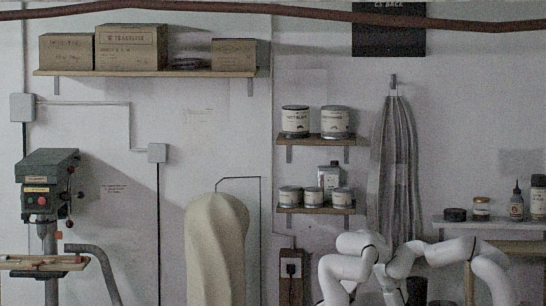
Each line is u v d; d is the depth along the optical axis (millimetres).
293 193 5292
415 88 5379
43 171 5156
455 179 5402
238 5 2582
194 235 5201
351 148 5432
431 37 5351
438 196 5416
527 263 5408
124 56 5277
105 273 5334
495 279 4517
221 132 5481
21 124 5566
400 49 5355
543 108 5335
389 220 5396
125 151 5532
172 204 5535
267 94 5444
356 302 5499
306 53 5410
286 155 5458
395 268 4777
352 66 5396
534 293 5418
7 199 5607
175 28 5455
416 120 5393
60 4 5494
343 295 4452
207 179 5508
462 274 5441
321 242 5487
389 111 5341
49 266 5192
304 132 5302
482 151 5378
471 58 5343
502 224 5254
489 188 5392
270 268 5521
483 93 5353
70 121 5542
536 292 5417
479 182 5393
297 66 5419
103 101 5505
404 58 5371
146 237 5562
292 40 5410
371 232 4833
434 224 5279
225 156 5490
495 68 5338
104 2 2611
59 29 5505
